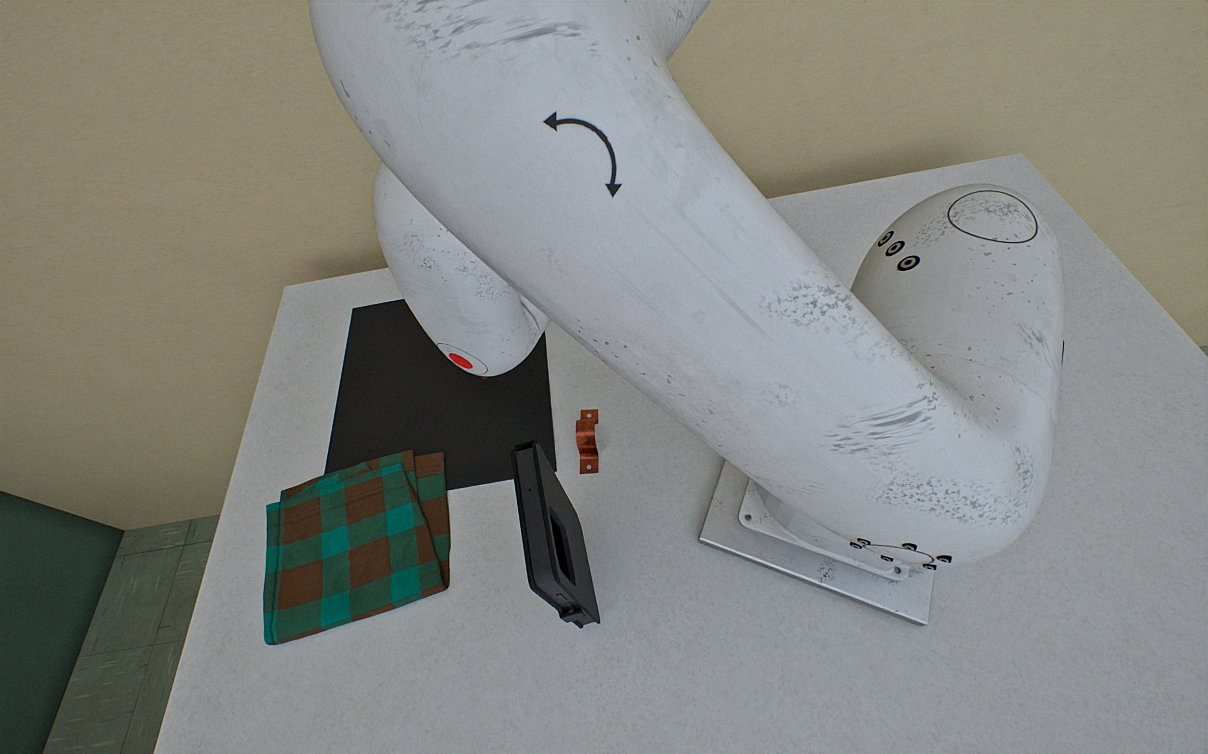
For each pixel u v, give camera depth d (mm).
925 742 358
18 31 467
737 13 531
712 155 111
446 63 102
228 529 504
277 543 478
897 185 640
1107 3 570
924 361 179
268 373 601
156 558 1322
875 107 638
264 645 443
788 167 694
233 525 505
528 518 299
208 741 410
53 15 461
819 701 377
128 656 1202
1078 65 626
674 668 398
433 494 492
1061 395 476
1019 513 162
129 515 1304
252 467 537
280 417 566
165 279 715
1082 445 450
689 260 116
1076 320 514
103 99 522
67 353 808
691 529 452
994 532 163
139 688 1163
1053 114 679
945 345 180
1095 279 536
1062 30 588
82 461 1070
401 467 506
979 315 184
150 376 878
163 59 500
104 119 537
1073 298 527
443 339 337
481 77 101
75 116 531
